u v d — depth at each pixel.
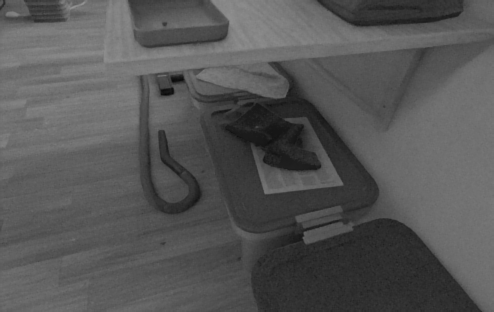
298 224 0.688
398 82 0.666
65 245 0.931
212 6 0.402
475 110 0.538
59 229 0.971
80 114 1.426
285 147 0.815
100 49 1.946
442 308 0.562
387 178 0.787
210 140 0.881
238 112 0.971
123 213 1.031
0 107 1.431
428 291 0.585
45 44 1.955
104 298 0.823
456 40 0.451
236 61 0.359
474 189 0.564
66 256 0.905
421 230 0.705
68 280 0.853
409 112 0.681
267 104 1.027
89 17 2.348
